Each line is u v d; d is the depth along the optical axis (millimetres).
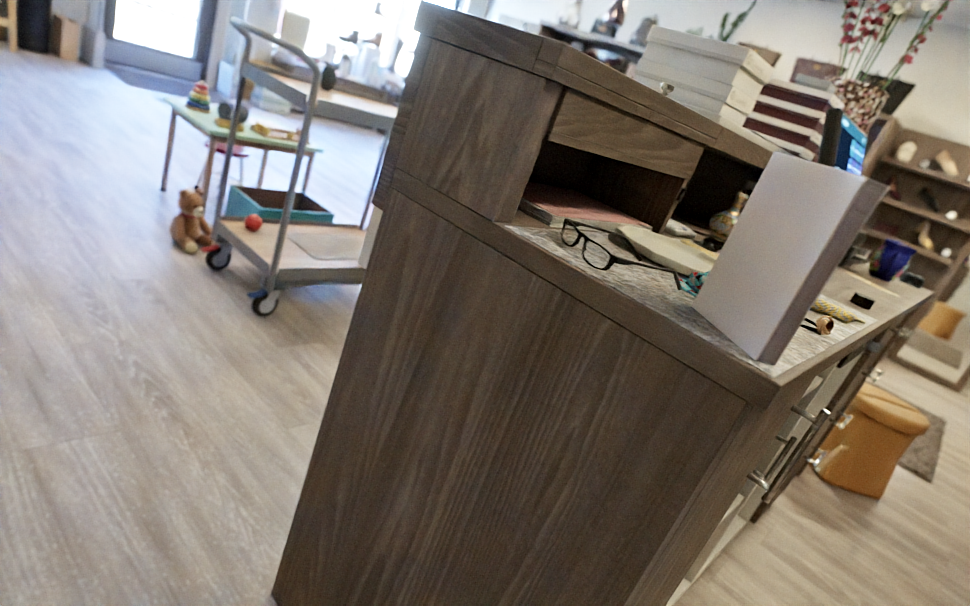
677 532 667
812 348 706
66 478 1269
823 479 2550
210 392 1689
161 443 1450
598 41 6685
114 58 5429
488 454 775
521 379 731
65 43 4898
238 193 2698
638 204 1146
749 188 1938
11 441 1308
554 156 1114
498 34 712
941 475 3111
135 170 3130
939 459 3332
